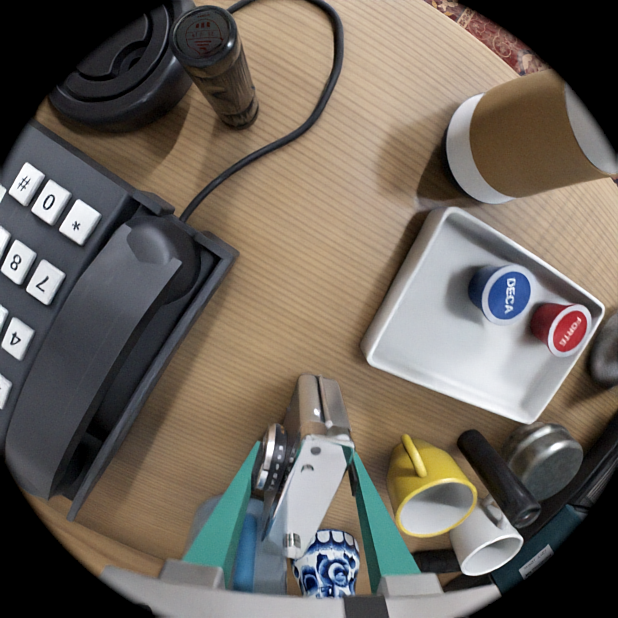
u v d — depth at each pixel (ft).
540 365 0.743
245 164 0.551
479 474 0.692
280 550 0.594
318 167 0.577
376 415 0.764
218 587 0.291
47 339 0.418
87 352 0.433
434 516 0.706
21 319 0.481
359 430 0.775
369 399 0.747
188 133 0.540
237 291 0.640
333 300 0.662
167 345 0.541
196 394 0.710
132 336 0.454
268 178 0.576
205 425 0.738
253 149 0.558
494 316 0.594
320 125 0.553
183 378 0.694
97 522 0.835
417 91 0.543
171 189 0.569
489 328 0.696
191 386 0.702
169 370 0.686
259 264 0.626
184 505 0.822
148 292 0.452
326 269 0.639
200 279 0.586
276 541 0.583
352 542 0.873
